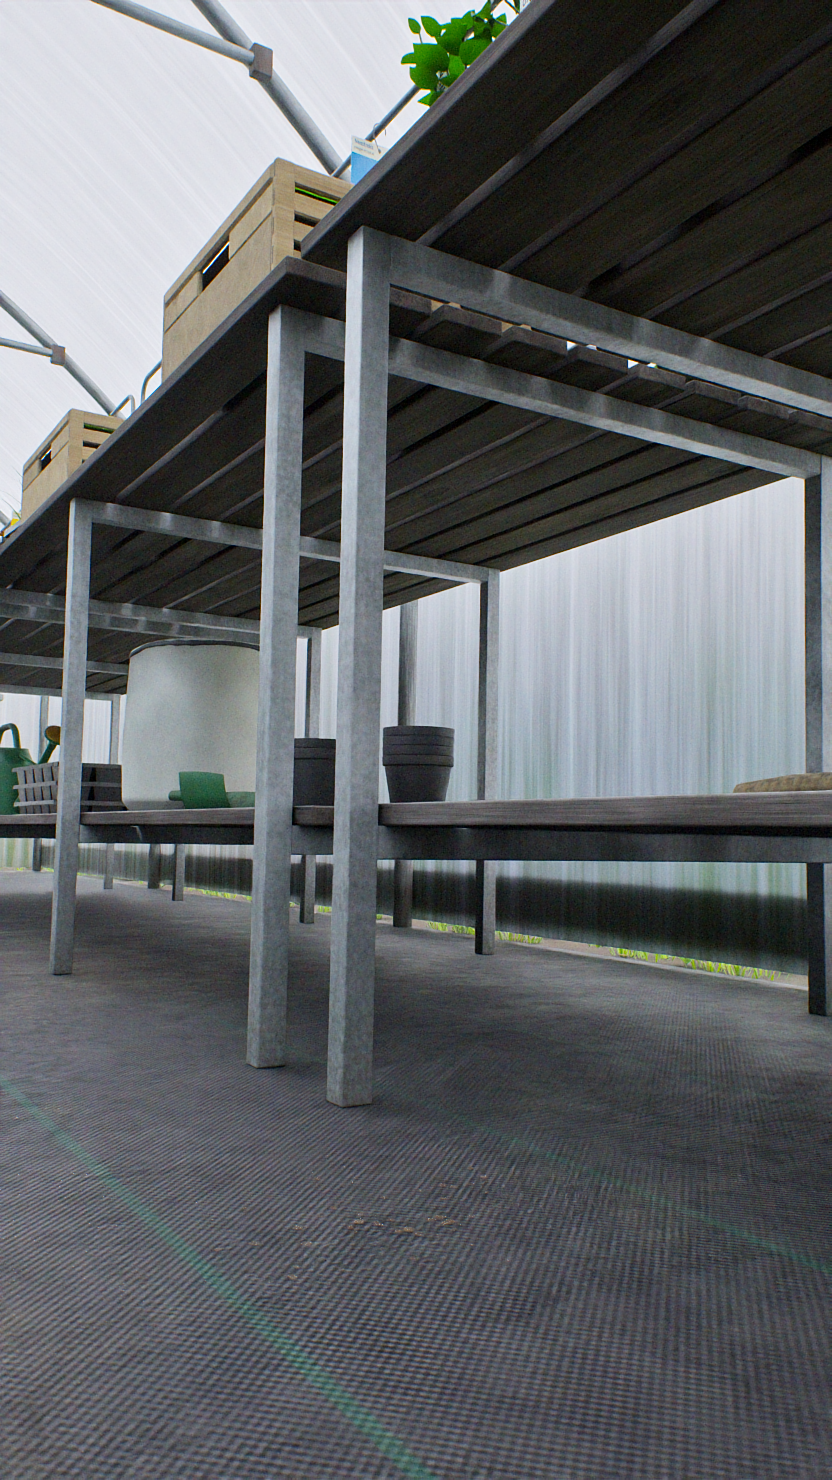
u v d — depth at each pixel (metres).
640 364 1.360
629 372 1.371
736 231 1.033
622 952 2.308
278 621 1.161
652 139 0.902
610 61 0.815
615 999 1.660
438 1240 0.659
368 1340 0.529
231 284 1.280
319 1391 0.481
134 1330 0.536
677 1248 0.656
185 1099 0.991
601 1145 0.869
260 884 1.142
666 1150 0.860
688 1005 1.617
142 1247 0.641
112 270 3.918
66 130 3.455
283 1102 0.985
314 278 1.138
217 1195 0.733
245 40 2.801
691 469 1.685
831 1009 1.554
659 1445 0.445
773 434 1.537
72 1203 0.714
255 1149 0.839
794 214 1.005
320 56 2.743
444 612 2.861
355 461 1.015
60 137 3.496
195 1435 0.446
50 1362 0.504
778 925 1.901
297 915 3.231
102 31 3.065
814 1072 1.167
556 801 0.796
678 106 0.862
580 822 0.772
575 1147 0.861
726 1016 1.524
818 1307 0.580
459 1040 1.299
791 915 1.879
